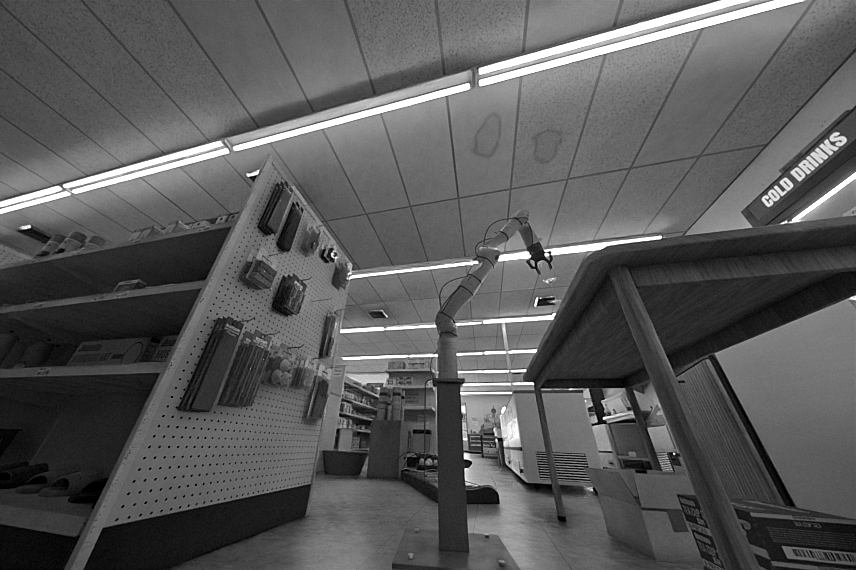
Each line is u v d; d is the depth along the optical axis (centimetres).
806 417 105.8
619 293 60.6
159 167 292.5
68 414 132.1
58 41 207.1
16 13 194.0
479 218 352.6
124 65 219.1
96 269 140.4
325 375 146.3
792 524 51.9
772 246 55.1
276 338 117.5
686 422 46.1
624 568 82.9
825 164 155.4
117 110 249.9
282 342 120.9
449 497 94.4
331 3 184.0
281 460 114.1
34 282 155.2
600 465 231.6
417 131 257.2
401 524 118.8
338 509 140.5
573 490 239.0
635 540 99.5
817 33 188.7
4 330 141.8
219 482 87.1
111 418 124.2
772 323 76.6
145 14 192.0
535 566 81.8
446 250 413.2
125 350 127.8
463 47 201.9
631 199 317.9
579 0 178.8
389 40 199.9
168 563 71.1
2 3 189.7
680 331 94.8
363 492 190.5
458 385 112.7
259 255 105.5
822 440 101.7
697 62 204.9
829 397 105.5
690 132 249.6
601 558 89.9
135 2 186.8
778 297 72.5
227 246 96.7
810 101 223.5
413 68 214.3
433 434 451.8
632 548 100.4
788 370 113.4
